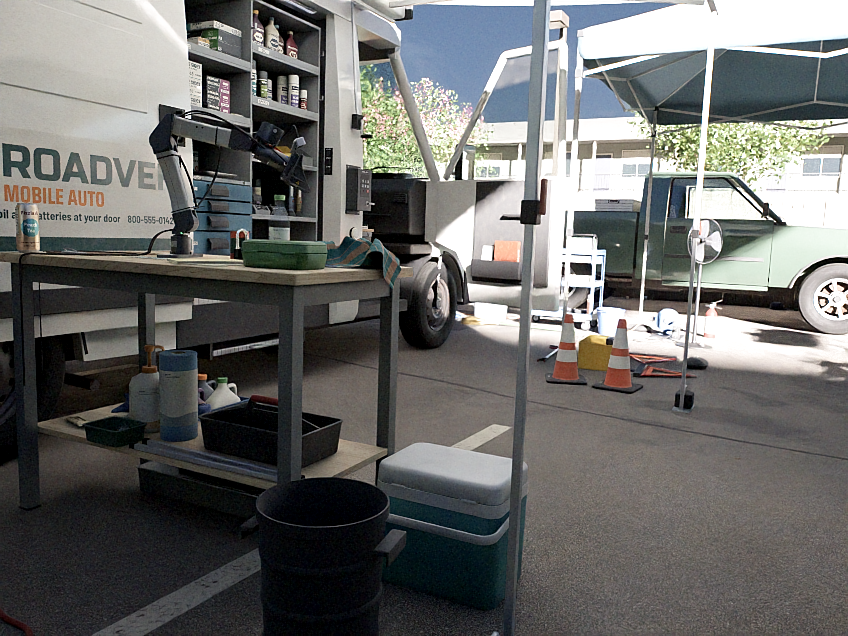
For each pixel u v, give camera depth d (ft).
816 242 25.646
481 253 17.447
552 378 15.617
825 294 25.838
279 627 4.634
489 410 12.849
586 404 13.584
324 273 5.933
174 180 7.402
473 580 5.983
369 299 17.415
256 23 12.545
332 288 6.284
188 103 10.820
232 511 7.764
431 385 14.788
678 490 9.055
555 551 7.165
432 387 14.600
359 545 4.573
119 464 9.280
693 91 23.198
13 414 9.118
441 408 12.870
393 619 5.800
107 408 8.561
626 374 14.960
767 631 5.821
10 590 6.039
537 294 16.407
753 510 8.464
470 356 18.488
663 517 8.150
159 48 10.299
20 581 6.195
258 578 6.398
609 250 29.121
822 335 25.551
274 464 6.711
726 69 21.843
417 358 17.914
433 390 14.324
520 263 16.357
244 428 6.800
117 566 6.527
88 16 9.256
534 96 4.645
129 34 9.811
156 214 10.408
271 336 13.952
